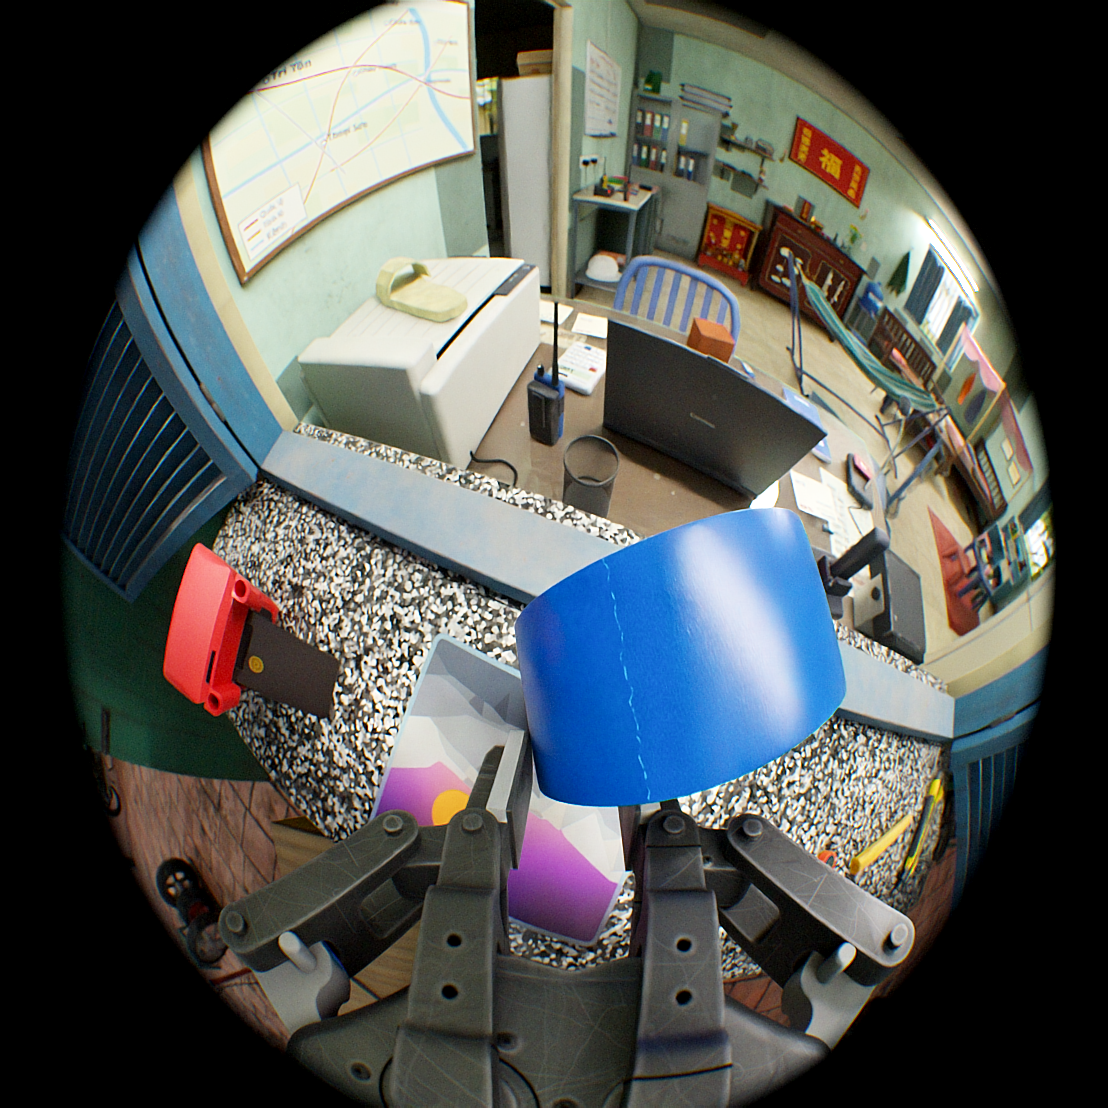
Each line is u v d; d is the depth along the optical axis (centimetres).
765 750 5.1
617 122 138.4
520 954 16.6
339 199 33.8
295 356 45.7
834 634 6.7
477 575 26.8
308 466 30.5
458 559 26.3
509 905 18.3
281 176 17.8
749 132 125.3
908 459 181.8
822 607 6.6
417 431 47.0
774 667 5.6
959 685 18.5
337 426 54.0
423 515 27.9
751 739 5.2
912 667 24.1
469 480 32.8
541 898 18.7
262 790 88.4
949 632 113.9
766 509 6.9
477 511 28.0
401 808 21.0
